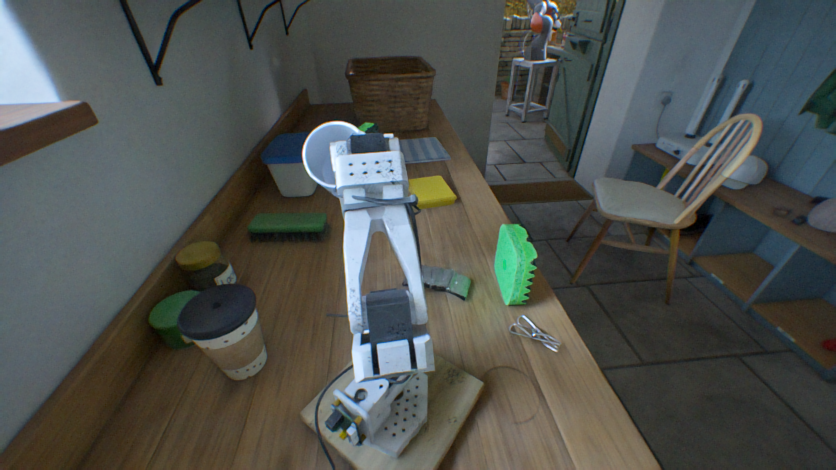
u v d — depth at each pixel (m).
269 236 0.670
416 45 1.884
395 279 0.580
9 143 0.304
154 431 0.380
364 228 0.240
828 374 1.342
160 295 0.493
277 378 0.431
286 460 0.354
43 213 0.354
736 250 1.917
